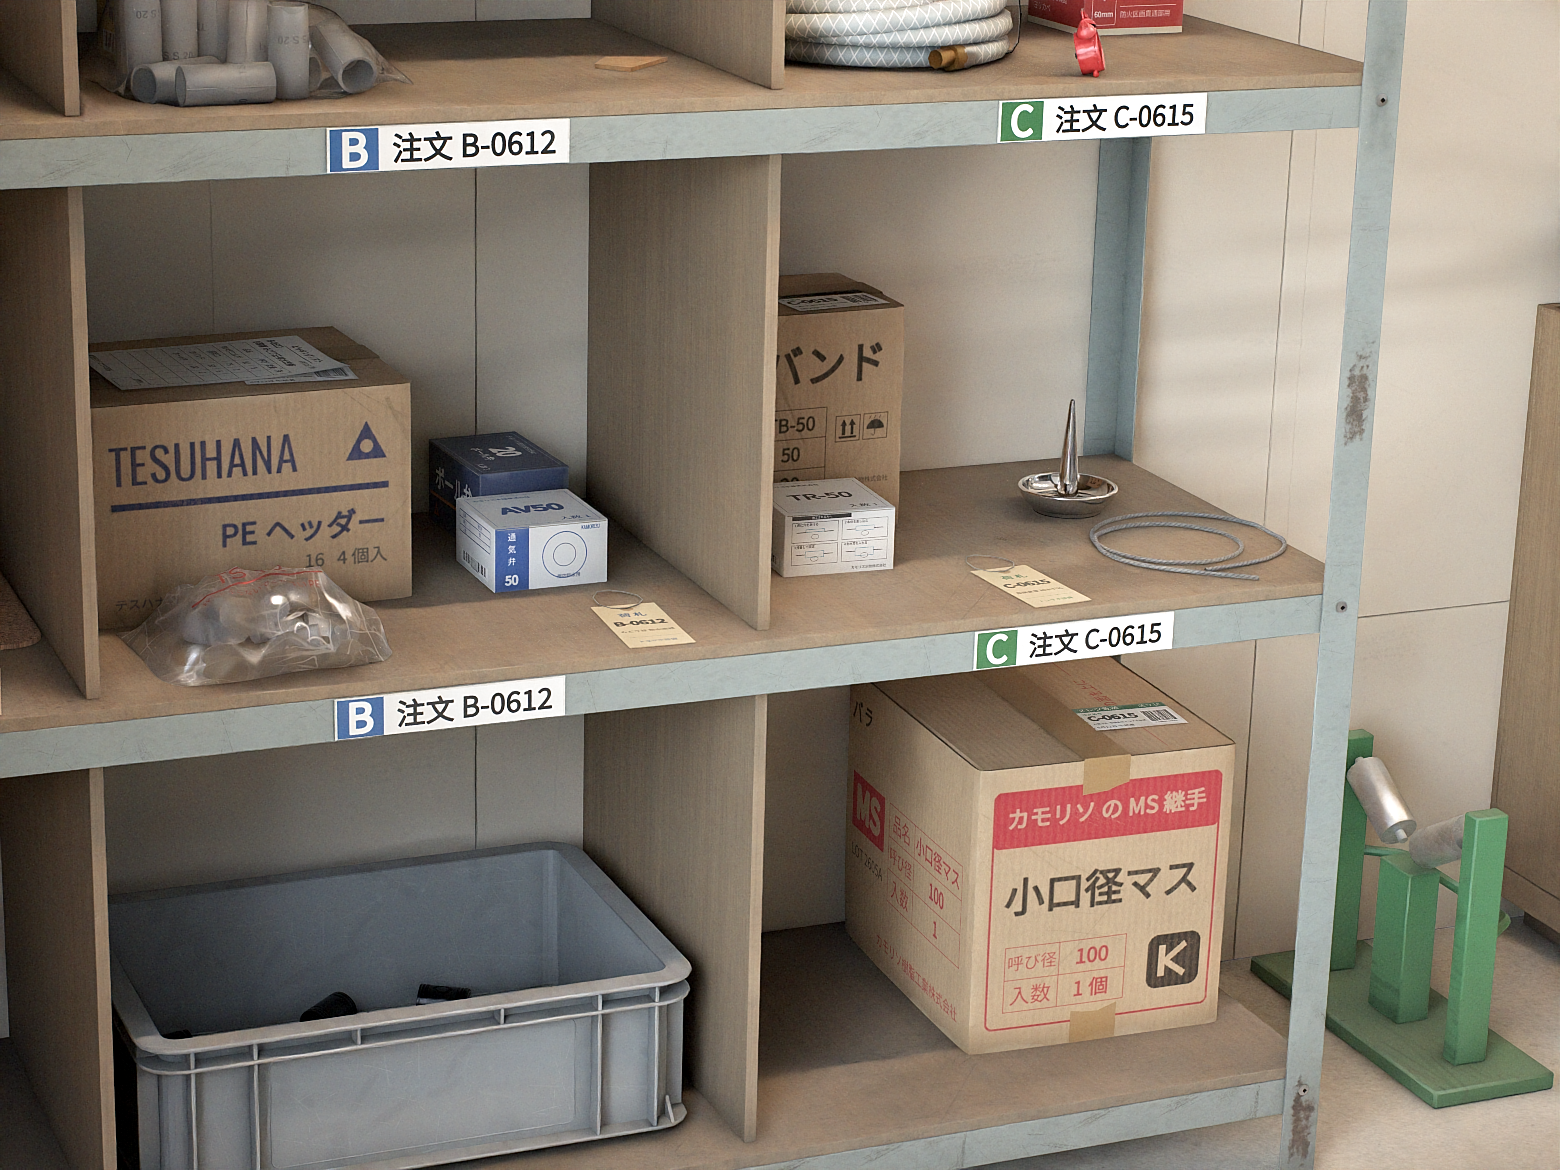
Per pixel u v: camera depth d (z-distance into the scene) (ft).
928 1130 10.475
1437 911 13.083
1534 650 12.646
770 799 11.792
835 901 12.014
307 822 11.139
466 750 11.287
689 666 9.689
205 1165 9.839
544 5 10.654
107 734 9.069
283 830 11.114
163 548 9.703
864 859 11.662
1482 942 11.649
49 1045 10.186
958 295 11.514
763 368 9.612
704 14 9.781
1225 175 11.784
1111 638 10.206
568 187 10.858
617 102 9.120
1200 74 9.863
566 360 11.026
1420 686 12.742
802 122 9.343
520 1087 10.171
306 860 11.176
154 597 9.735
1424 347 12.311
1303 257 12.002
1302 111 9.949
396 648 9.603
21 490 9.750
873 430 10.816
